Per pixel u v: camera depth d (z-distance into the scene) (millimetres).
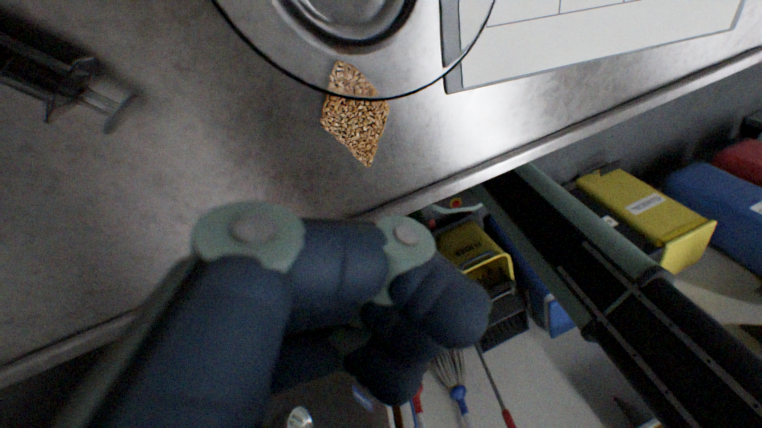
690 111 1665
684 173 1427
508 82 178
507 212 860
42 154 123
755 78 1707
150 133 132
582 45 177
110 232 147
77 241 144
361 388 737
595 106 211
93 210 140
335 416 568
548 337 1287
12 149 119
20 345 162
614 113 212
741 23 217
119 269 158
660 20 186
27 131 118
